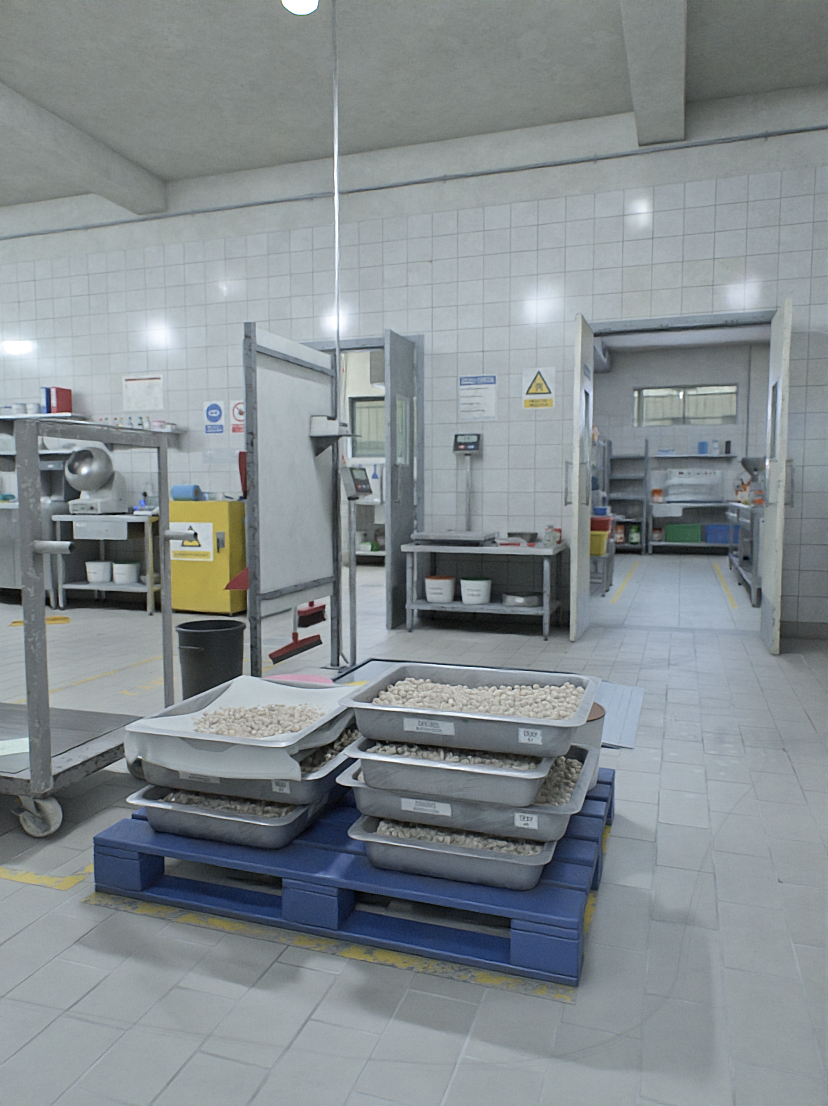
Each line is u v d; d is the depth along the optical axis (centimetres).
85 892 193.8
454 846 167.0
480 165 568.5
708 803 249.0
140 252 666.6
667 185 528.9
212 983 158.0
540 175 555.4
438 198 580.4
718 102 515.1
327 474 423.8
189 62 470.6
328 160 605.7
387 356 540.8
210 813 184.8
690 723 334.0
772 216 510.0
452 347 585.7
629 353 1230.4
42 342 707.4
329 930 173.4
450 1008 150.3
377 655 472.5
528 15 424.3
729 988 156.2
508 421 576.7
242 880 200.0
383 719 177.5
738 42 450.1
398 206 590.7
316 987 156.7
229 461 654.4
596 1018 147.4
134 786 263.3
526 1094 128.8
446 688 209.2
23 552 209.8
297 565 393.2
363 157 596.5
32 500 208.7
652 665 444.8
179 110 529.9
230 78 488.9
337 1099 127.8
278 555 374.3
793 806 246.2
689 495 1200.5
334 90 412.3
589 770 187.0
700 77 488.2
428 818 176.2
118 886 191.5
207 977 159.9
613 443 1249.0
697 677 416.8
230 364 647.4
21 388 719.3
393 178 590.2
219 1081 131.7
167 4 414.5
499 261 569.3
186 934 175.4
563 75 485.7
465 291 579.1
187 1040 141.6
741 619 603.1
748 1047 139.7
